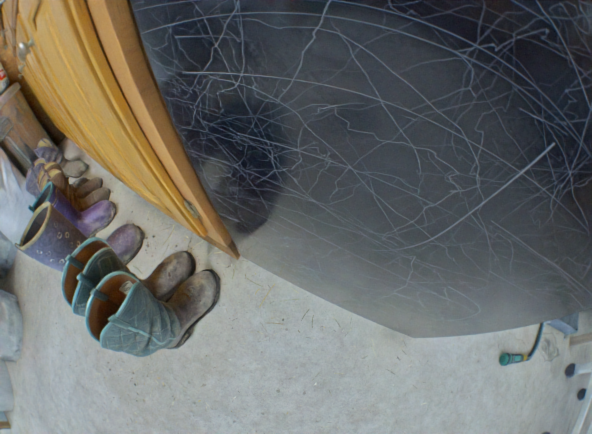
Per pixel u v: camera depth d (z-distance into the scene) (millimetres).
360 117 91
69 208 424
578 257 54
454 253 128
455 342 429
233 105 122
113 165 363
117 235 481
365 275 237
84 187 578
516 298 120
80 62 94
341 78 79
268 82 97
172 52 100
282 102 105
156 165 231
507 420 253
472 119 61
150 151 212
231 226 336
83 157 747
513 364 357
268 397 382
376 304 310
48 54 101
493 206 83
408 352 429
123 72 119
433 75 58
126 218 589
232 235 380
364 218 153
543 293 93
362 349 440
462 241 115
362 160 112
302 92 94
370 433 329
